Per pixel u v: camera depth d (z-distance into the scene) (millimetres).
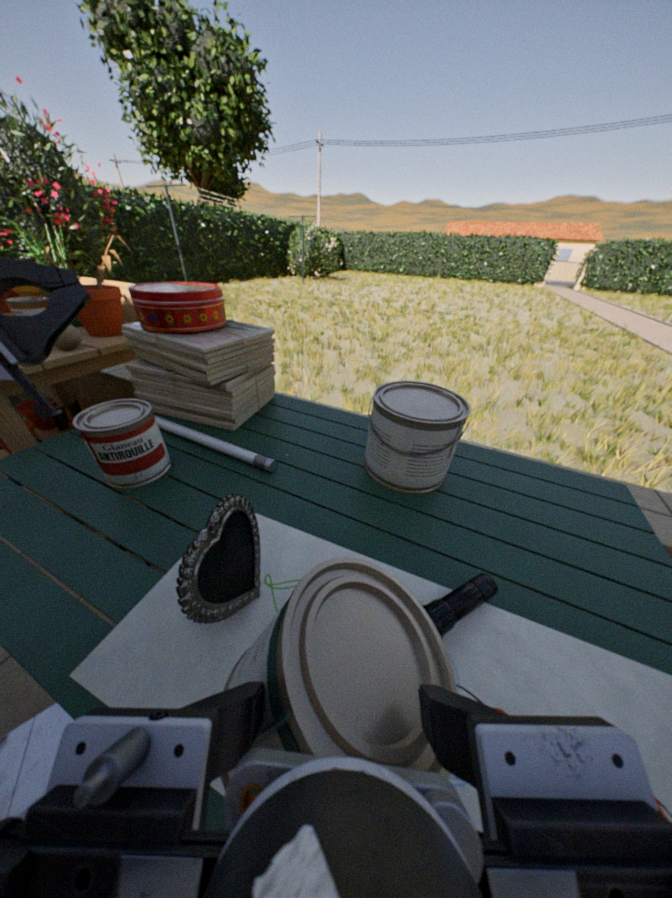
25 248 3146
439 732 117
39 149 3332
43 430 1347
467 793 229
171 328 585
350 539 427
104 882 63
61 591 346
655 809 70
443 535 441
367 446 549
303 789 53
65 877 63
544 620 343
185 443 612
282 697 126
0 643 300
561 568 402
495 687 287
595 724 82
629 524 476
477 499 509
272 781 63
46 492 478
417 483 499
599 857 63
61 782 77
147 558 387
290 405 780
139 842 66
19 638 304
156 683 278
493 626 335
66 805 70
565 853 64
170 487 500
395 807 51
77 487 491
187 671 287
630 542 445
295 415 735
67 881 63
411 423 435
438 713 119
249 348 625
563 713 273
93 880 63
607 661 310
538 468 593
